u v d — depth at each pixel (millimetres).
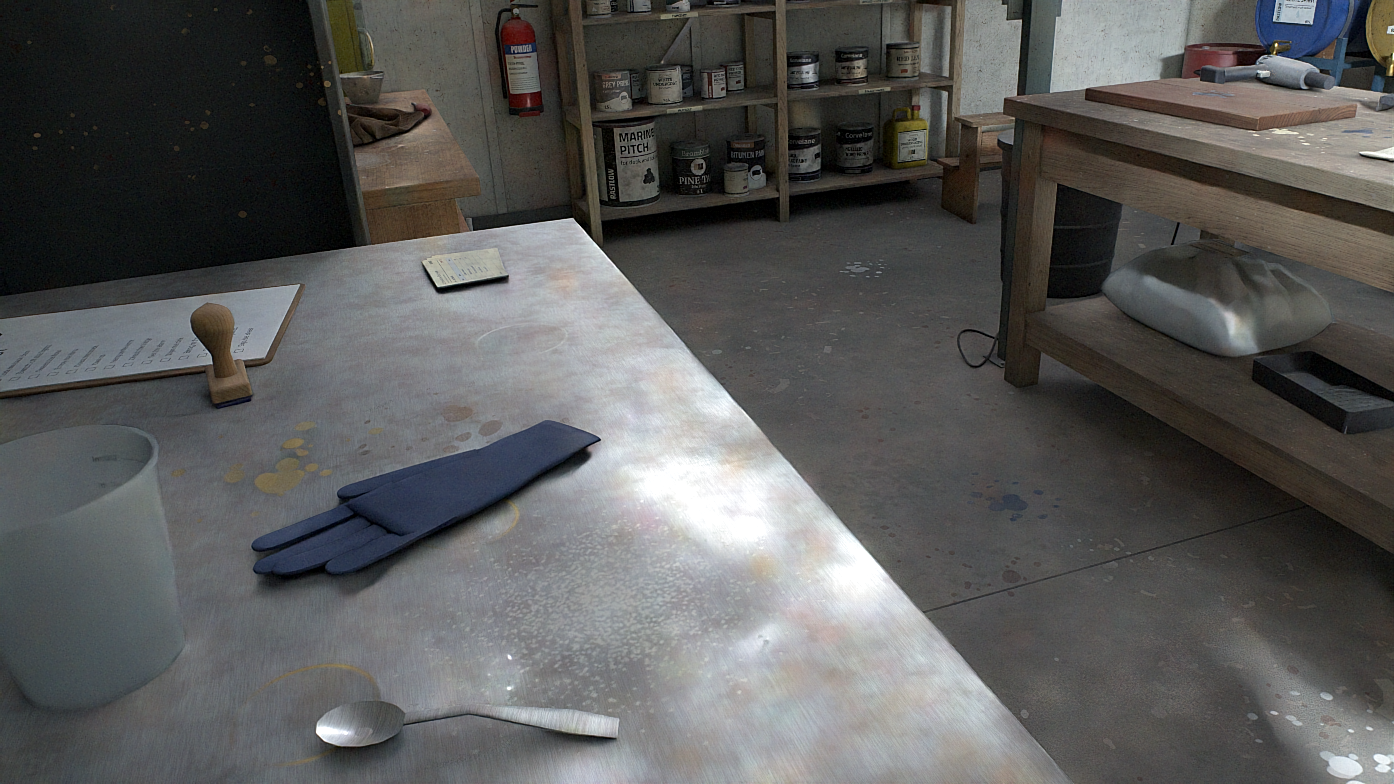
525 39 4133
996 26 5006
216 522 615
